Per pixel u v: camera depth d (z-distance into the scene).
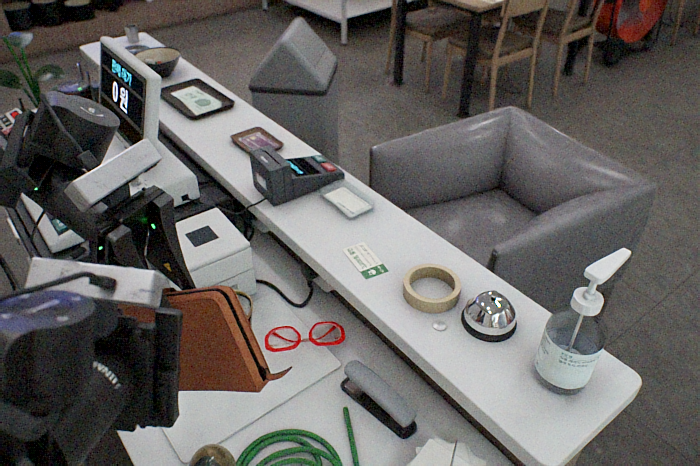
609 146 3.439
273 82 2.620
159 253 0.608
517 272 1.641
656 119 3.715
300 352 1.019
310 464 0.841
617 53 4.357
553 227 1.632
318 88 2.605
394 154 2.016
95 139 0.554
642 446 1.876
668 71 4.339
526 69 4.380
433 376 0.812
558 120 3.709
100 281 0.381
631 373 0.790
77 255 0.551
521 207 2.127
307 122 2.724
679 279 2.510
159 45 1.805
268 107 2.705
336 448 0.876
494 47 3.510
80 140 0.548
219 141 1.313
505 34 3.701
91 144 0.555
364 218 1.077
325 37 4.958
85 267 0.401
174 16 5.201
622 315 2.341
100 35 4.887
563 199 1.967
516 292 0.918
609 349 2.200
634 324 2.301
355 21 5.294
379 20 5.314
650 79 4.222
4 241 2.739
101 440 1.901
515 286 1.680
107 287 0.393
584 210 1.691
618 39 4.300
